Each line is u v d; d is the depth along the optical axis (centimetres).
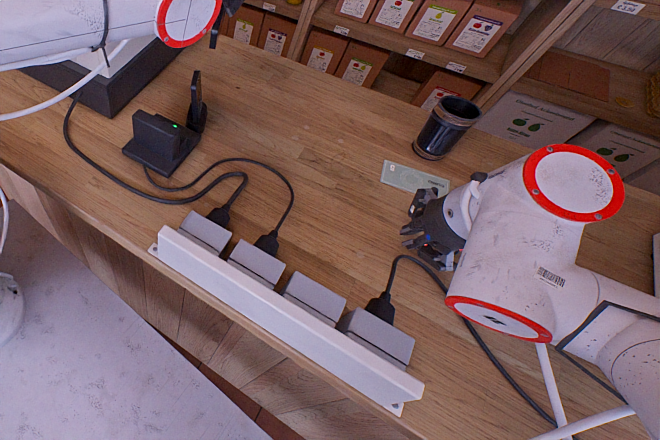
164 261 65.9
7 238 80.8
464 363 55.9
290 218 70.9
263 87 92.0
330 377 55.7
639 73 149.8
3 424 61.2
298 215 71.3
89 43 36.9
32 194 112.5
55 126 86.8
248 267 56.4
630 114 137.5
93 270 135.0
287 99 89.4
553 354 56.2
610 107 139.9
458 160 77.4
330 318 56.4
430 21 159.3
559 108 149.8
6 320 66.3
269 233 63.2
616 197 35.4
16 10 31.1
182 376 64.4
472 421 51.7
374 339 50.1
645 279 62.1
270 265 56.5
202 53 100.5
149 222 71.5
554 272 34.6
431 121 75.3
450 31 157.7
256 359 91.6
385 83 203.1
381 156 78.6
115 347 67.4
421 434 51.1
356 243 67.6
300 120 85.3
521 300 34.1
